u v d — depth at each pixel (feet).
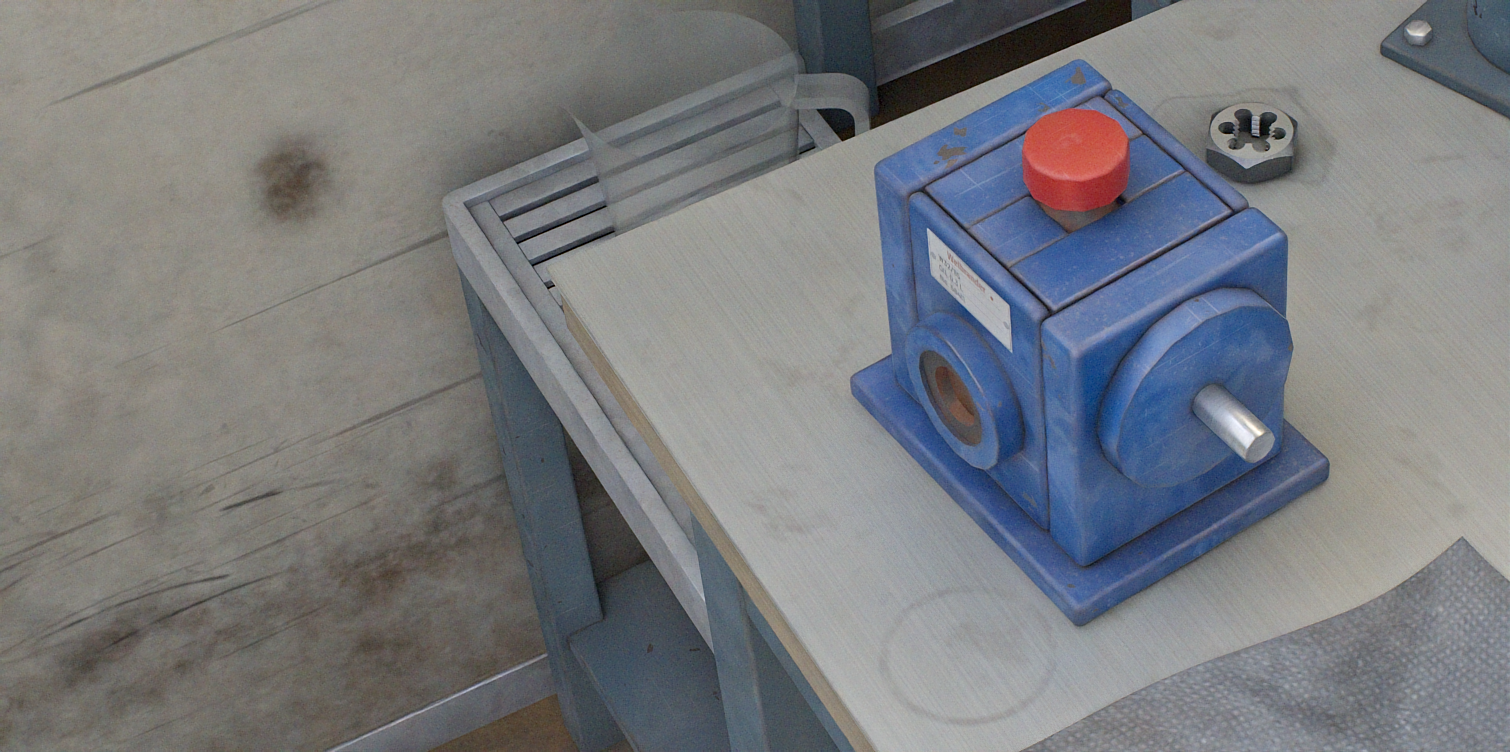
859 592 3.974
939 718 3.829
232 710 7.214
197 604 6.949
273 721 7.301
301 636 7.164
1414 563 3.915
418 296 6.676
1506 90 4.436
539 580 7.106
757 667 4.795
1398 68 4.527
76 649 6.866
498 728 7.620
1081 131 3.754
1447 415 4.073
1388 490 3.999
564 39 6.417
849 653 3.910
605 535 7.418
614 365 4.282
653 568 7.335
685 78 6.633
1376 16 4.607
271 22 6.055
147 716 7.099
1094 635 3.891
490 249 6.269
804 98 6.507
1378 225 4.318
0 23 5.771
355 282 6.571
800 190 4.476
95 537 6.684
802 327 4.295
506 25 6.325
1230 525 3.948
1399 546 3.936
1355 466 4.031
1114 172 3.721
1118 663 3.858
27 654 6.807
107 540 6.706
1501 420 4.058
